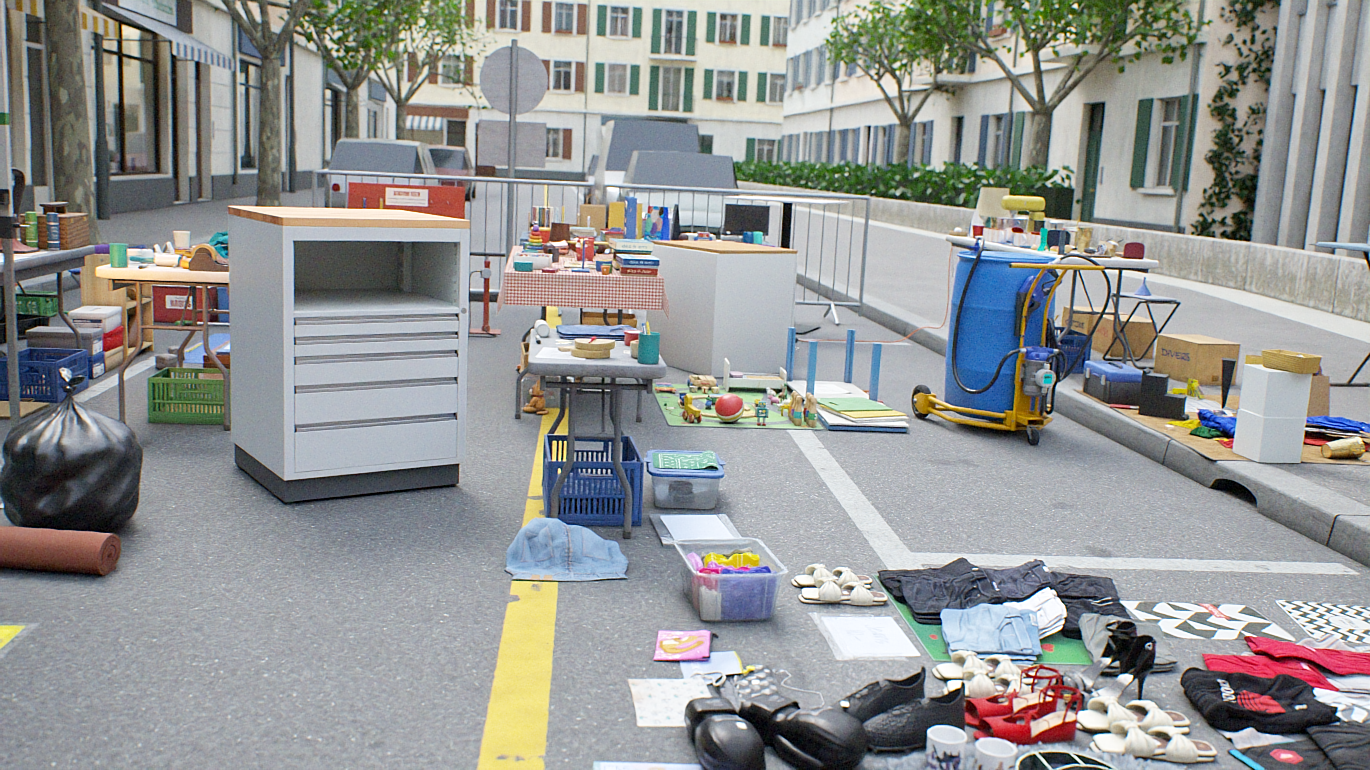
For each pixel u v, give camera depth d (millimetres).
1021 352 6172
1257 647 3566
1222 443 5851
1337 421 5947
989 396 6386
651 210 8743
